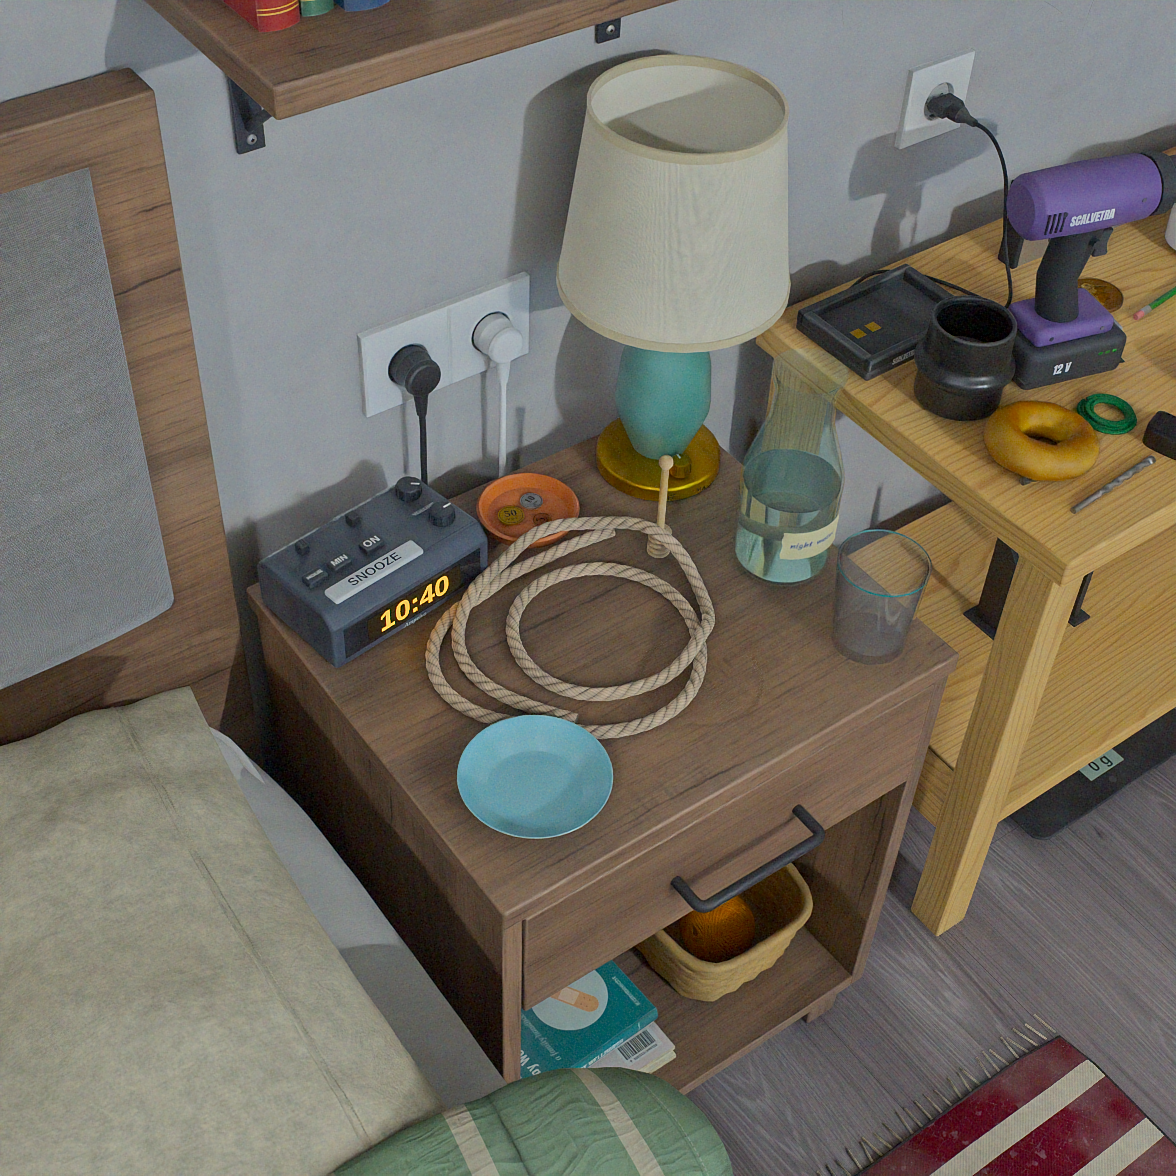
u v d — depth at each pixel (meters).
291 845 1.260
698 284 1.298
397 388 1.421
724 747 1.305
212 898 1.080
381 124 1.252
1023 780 1.777
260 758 1.558
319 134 1.224
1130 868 1.944
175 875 1.084
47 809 1.118
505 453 1.524
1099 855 1.956
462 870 1.224
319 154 1.235
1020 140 1.764
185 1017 0.992
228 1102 0.979
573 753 1.285
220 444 1.351
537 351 1.512
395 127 1.262
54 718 1.364
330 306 1.332
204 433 1.275
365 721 1.311
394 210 1.311
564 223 1.433
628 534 1.474
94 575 1.255
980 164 1.747
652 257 1.286
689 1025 1.680
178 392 1.235
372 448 1.460
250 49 0.970
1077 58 1.735
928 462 1.512
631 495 1.507
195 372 1.234
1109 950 1.863
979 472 1.490
